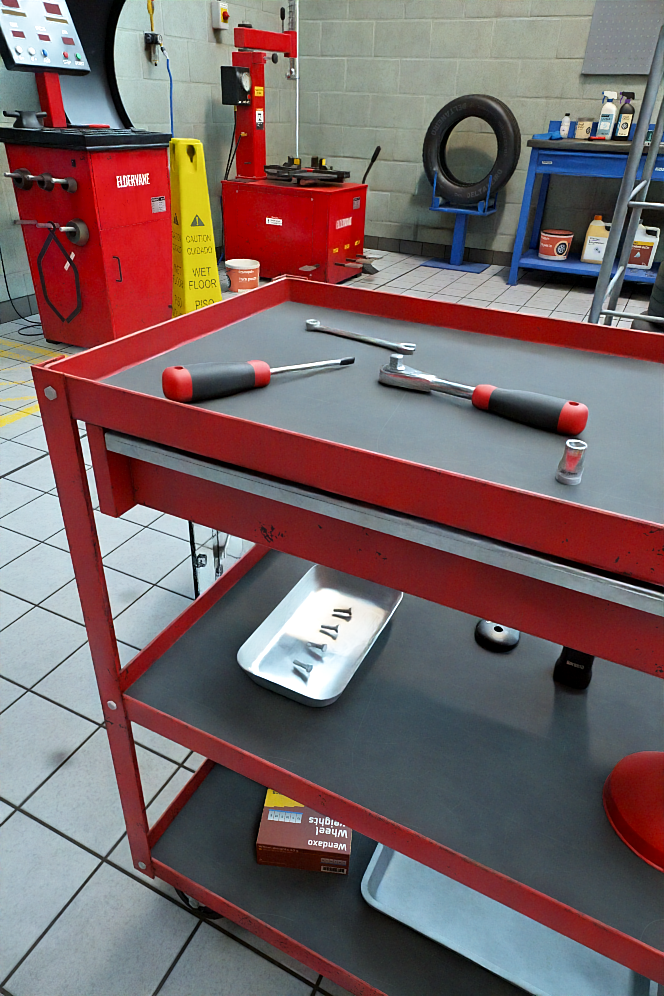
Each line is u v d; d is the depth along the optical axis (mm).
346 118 5299
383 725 756
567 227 4942
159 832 963
